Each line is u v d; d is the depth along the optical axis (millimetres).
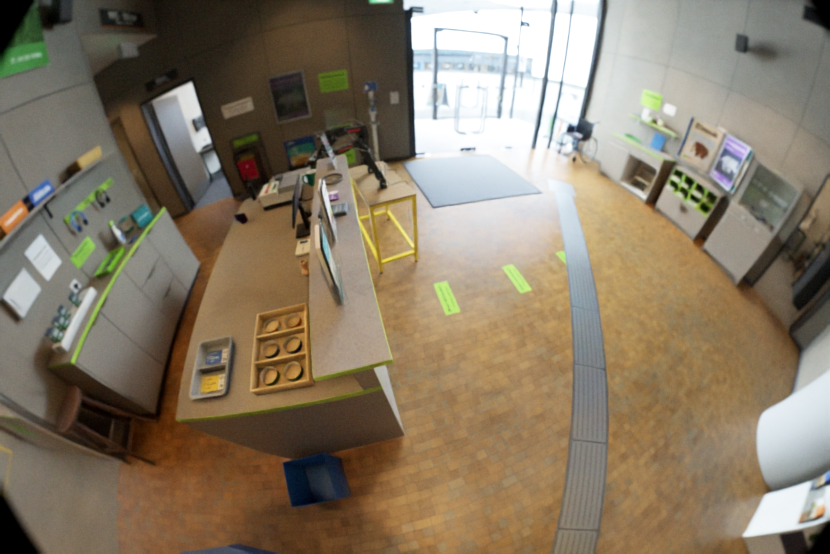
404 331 1903
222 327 808
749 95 1276
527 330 1880
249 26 2021
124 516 578
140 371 1175
